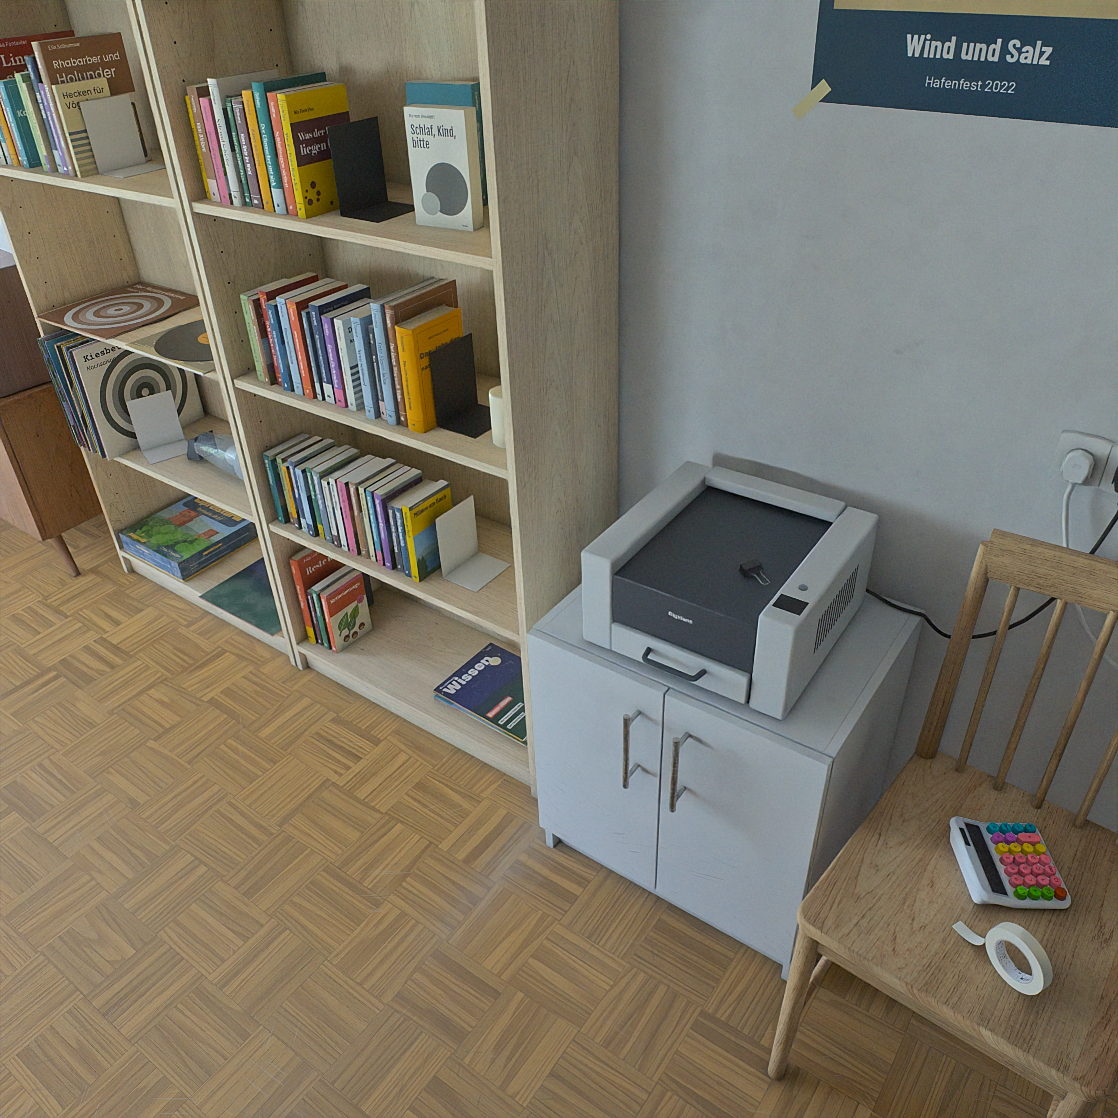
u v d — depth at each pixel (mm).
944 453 1500
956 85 1235
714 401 1713
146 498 2832
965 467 1490
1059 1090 1151
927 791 1488
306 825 2034
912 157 1315
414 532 1925
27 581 2838
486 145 1314
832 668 1524
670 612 1443
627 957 1754
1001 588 1554
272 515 2210
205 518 2814
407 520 1907
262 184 1679
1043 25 1146
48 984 1731
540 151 1395
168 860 1964
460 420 1791
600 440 1813
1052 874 1324
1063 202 1231
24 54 2067
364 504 1978
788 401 1622
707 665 1442
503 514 2162
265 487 2165
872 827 1432
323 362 1829
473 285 1876
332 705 2348
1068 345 1313
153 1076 1585
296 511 2152
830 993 1681
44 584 2822
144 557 2735
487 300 1874
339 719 2306
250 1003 1694
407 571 2003
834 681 1498
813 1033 1621
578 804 1789
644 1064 1585
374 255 2001
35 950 1791
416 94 1612
